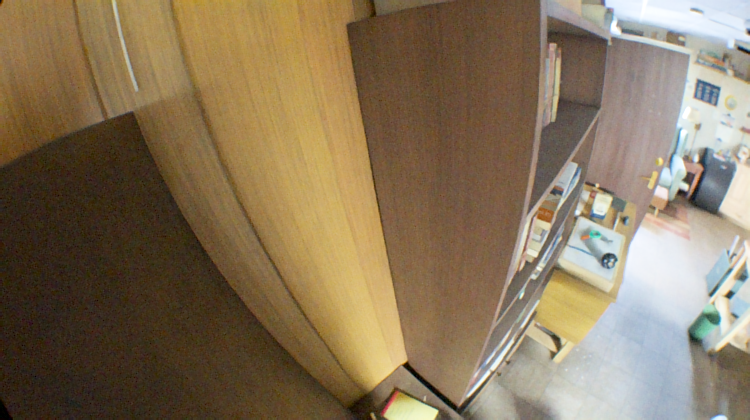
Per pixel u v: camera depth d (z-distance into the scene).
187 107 0.275
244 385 0.164
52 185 0.053
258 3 0.279
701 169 2.024
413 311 0.704
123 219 0.118
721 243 1.586
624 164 1.552
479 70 0.251
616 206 1.442
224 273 0.391
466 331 0.529
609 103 1.445
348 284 0.613
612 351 1.342
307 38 0.349
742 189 1.469
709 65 1.465
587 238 1.217
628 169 1.541
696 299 1.302
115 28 0.169
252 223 0.402
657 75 1.072
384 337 0.840
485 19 0.213
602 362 1.308
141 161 0.204
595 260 1.084
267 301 0.470
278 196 0.417
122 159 0.150
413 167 0.417
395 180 0.473
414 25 0.279
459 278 0.459
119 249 0.098
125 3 0.163
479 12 0.213
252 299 0.445
